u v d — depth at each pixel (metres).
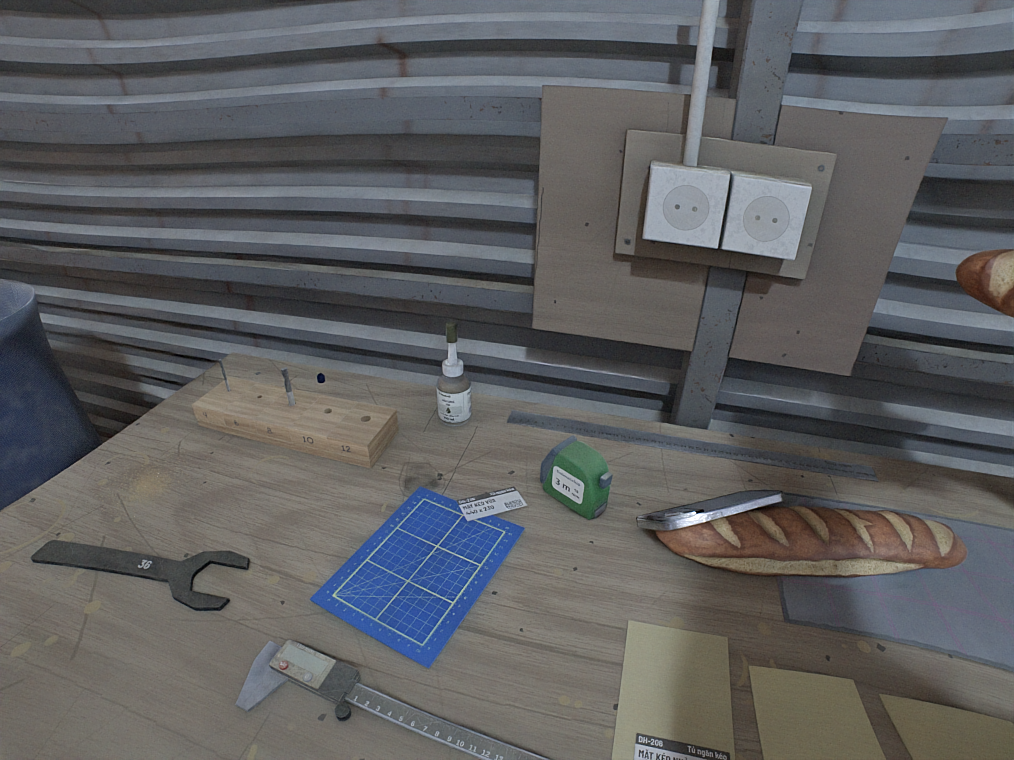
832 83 0.541
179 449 0.617
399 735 0.339
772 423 0.792
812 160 0.499
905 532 0.451
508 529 0.522
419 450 0.636
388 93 0.672
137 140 0.839
